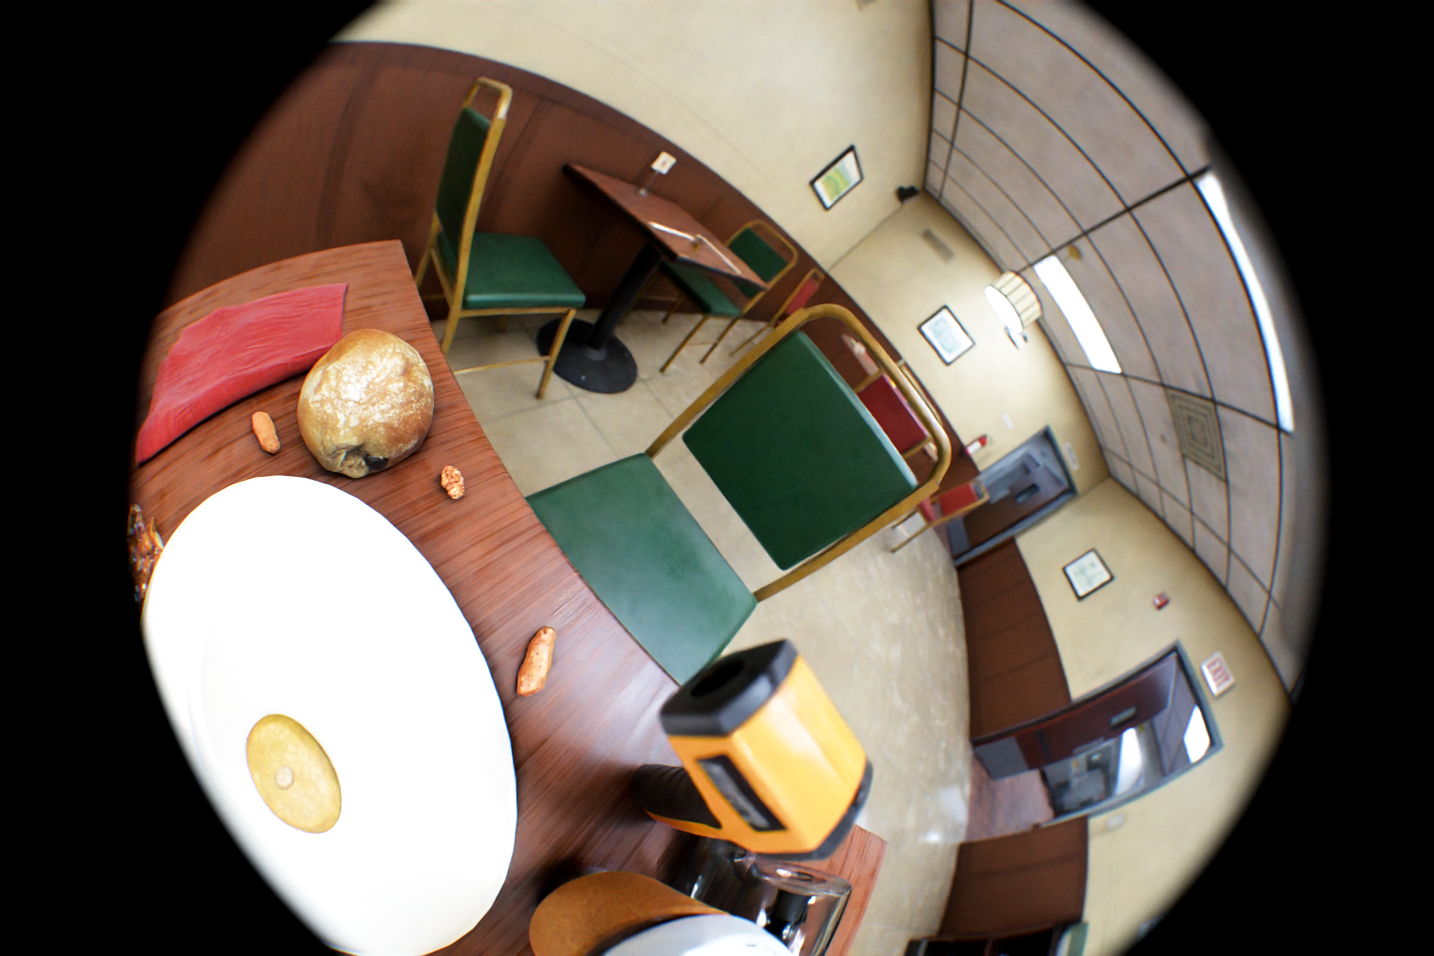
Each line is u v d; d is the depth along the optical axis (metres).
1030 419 3.133
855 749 0.088
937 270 3.014
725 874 0.137
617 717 0.174
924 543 3.629
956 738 1.920
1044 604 2.548
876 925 0.615
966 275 2.872
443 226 0.481
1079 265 1.278
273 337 0.076
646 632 0.510
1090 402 2.446
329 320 0.123
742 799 0.072
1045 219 1.264
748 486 0.663
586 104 0.563
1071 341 2.155
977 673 2.635
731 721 0.071
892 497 0.561
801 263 2.966
